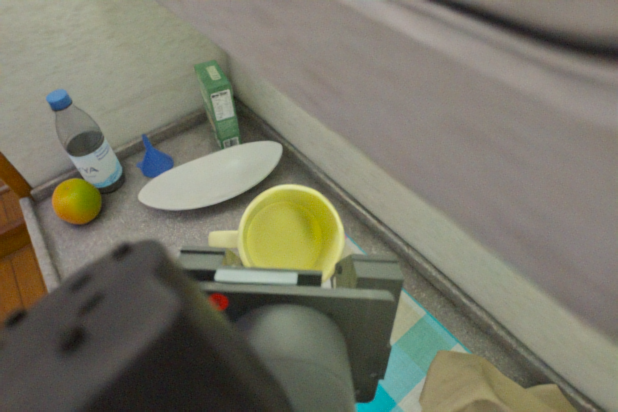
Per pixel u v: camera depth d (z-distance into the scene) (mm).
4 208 1838
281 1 112
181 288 71
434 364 581
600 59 60
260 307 163
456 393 520
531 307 523
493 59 69
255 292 160
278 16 118
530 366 565
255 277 170
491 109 74
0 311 1668
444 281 651
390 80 92
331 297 161
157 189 794
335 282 251
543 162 70
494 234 90
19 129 742
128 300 58
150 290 56
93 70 766
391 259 193
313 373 131
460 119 81
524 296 525
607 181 62
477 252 563
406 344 615
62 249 766
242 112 1020
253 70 153
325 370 136
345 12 93
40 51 680
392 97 95
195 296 75
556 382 538
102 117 846
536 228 79
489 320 602
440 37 76
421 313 648
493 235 90
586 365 496
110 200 849
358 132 114
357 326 168
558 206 72
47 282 692
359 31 92
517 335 578
